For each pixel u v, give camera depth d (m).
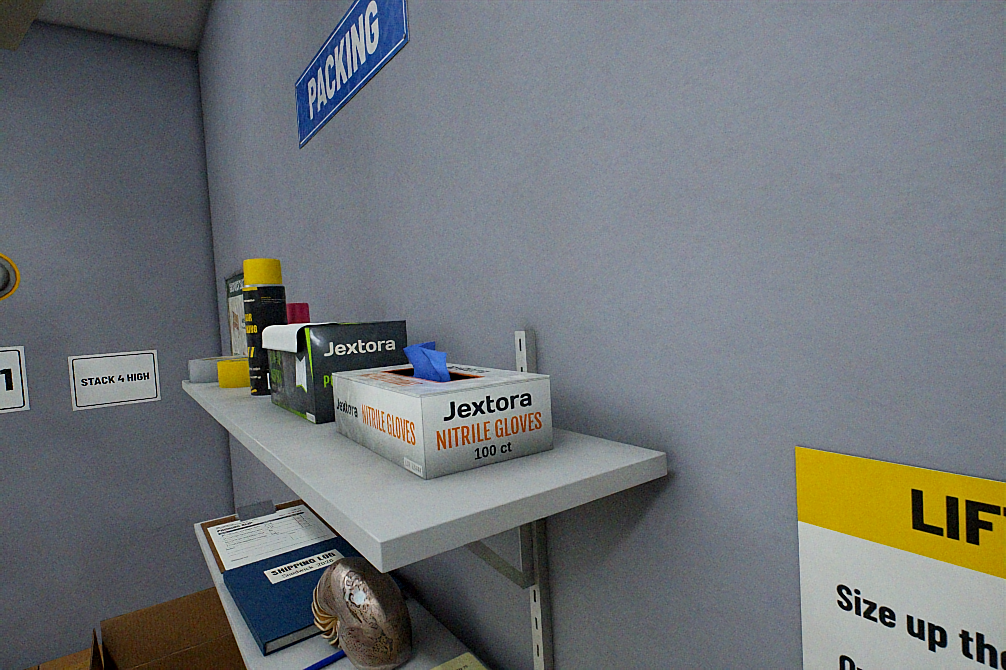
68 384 2.220
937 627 0.323
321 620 0.781
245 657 0.776
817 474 0.373
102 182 2.282
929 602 0.325
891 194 0.327
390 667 0.716
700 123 0.428
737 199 0.407
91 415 2.263
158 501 2.398
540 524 0.623
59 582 2.205
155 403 2.391
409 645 0.740
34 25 2.157
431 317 0.818
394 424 0.466
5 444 2.111
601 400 0.539
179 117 2.441
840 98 0.346
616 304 0.513
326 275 1.207
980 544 0.303
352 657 0.718
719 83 0.412
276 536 1.188
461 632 0.814
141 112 2.360
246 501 2.283
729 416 0.426
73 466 2.229
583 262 0.545
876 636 0.350
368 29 0.922
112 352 2.303
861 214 0.341
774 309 0.390
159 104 2.397
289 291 1.473
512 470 0.433
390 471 0.450
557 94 0.558
